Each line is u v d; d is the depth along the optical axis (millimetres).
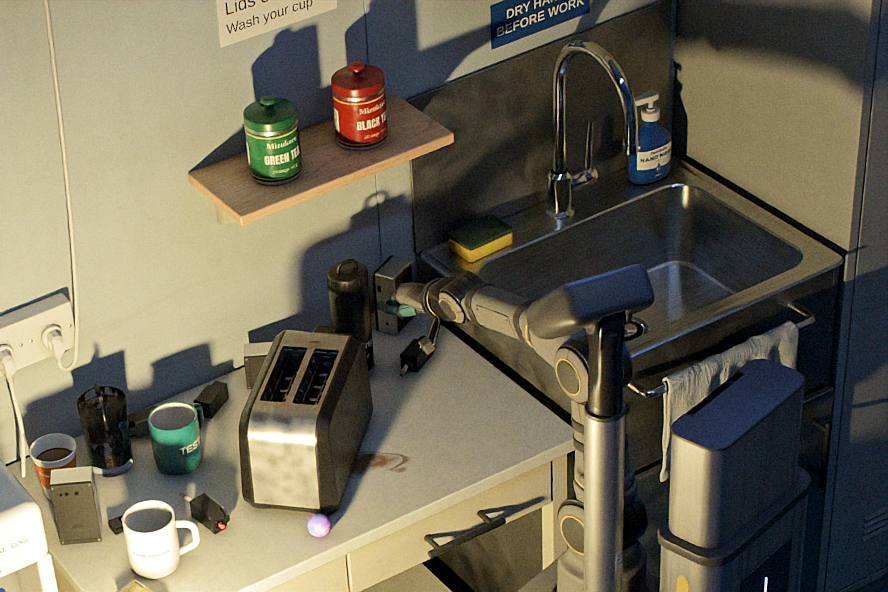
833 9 3287
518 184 3670
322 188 3250
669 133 3690
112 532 3282
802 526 2925
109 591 3173
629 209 3694
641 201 3699
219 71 3259
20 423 3358
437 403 3436
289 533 3226
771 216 3589
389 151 3300
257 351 3501
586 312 2598
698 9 3588
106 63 3155
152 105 3233
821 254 3485
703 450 2712
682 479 2769
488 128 3570
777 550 2892
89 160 3230
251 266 3490
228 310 3515
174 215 3360
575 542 3080
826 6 3299
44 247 3273
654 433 3485
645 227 3731
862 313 3584
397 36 3389
